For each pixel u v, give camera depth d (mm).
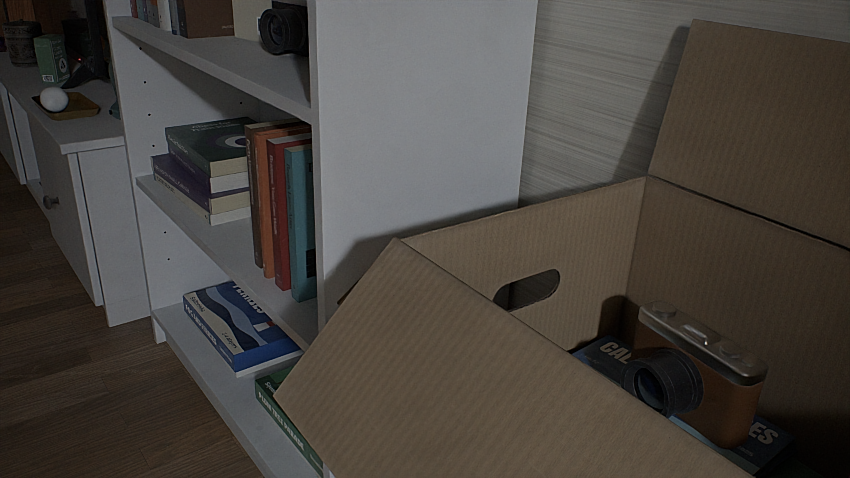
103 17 2500
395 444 454
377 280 542
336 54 692
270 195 957
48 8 2053
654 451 359
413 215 833
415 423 454
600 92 807
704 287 698
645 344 671
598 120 819
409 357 485
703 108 671
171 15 1102
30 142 2202
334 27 680
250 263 1075
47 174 1714
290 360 1374
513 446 406
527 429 406
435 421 446
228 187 1212
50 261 1902
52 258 1918
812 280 606
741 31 637
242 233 1173
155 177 1376
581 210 686
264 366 1347
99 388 1413
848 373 598
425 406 456
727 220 661
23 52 2011
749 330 666
